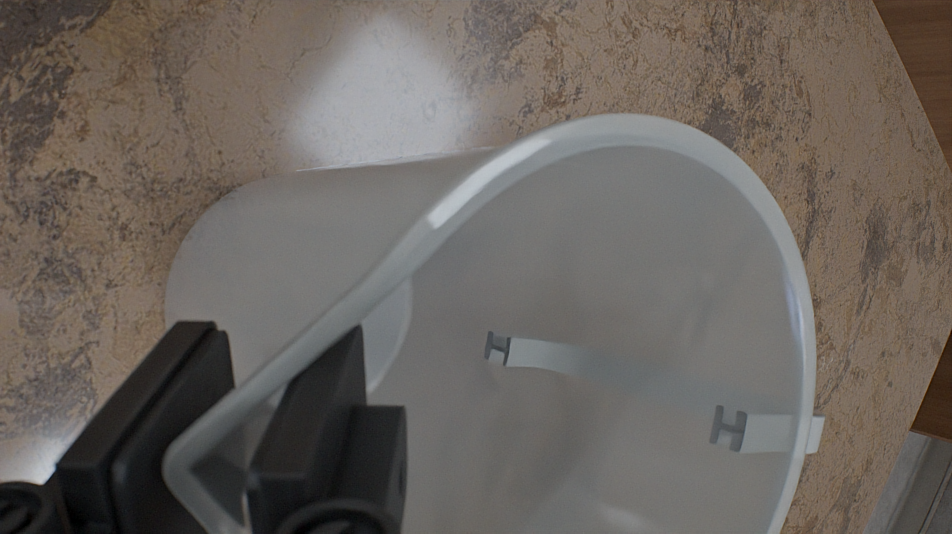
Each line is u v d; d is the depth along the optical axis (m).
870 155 0.466
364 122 0.271
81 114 0.219
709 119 0.373
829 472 0.485
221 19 0.239
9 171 0.209
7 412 0.216
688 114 0.364
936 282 0.545
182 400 0.092
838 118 0.440
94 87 0.220
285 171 0.257
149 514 0.081
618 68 0.336
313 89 0.259
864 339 0.489
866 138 0.462
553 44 0.314
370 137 0.273
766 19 0.391
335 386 0.090
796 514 0.468
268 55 0.249
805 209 0.430
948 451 2.095
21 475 0.220
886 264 0.494
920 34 0.690
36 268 0.217
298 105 0.257
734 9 0.376
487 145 0.302
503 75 0.302
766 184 0.406
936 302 0.549
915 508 2.064
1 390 0.214
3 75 0.205
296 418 0.083
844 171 0.450
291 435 0.080
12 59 0.206
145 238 0.234
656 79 0.350
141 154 0.230
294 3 0.252
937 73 0.717
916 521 2.039
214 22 0.238
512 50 0.303
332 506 0.072
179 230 0.240
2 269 0.211
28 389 0.219
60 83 0.214
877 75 0.462
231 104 0.244
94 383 0.230
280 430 0.081
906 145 0.494
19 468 0.219
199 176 0.241
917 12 0.670
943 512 2.000
